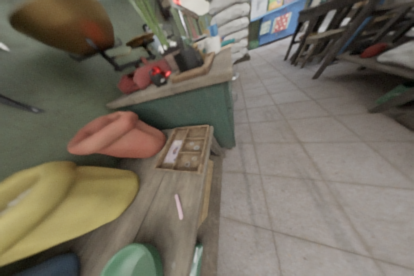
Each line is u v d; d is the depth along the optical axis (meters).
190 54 0.229
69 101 0.323
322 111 0.924
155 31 0.328
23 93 0.253
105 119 0.343
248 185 0.687
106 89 0.419
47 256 0.254
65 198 0.175
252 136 0.968
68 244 0.259
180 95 0.321
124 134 0.277
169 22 0.895
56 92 0.300
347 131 0.736
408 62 0.637
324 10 1.221
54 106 0.295
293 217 0.522
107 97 0.420
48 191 0.158
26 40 0.261
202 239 0.476
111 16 0.454
